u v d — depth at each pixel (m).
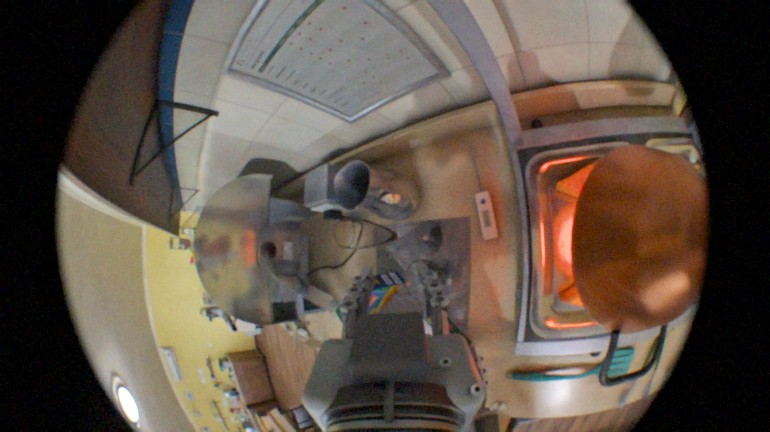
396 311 0.523
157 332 2.047
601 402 0.122
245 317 0.455
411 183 0.479
